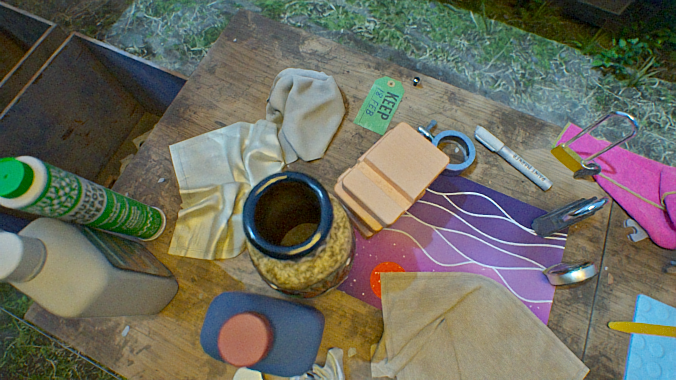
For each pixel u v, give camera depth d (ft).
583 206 1.440
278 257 0.907
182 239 1.669
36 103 3.048
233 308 0.957
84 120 3.585
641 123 5.091
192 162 1.804
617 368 1.493
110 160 4.144
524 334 1.531
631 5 5.167
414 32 5.626
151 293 1.353
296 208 1.562
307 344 0.972
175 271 1.622
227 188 1.687
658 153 4.926
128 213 1.400
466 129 1.886
